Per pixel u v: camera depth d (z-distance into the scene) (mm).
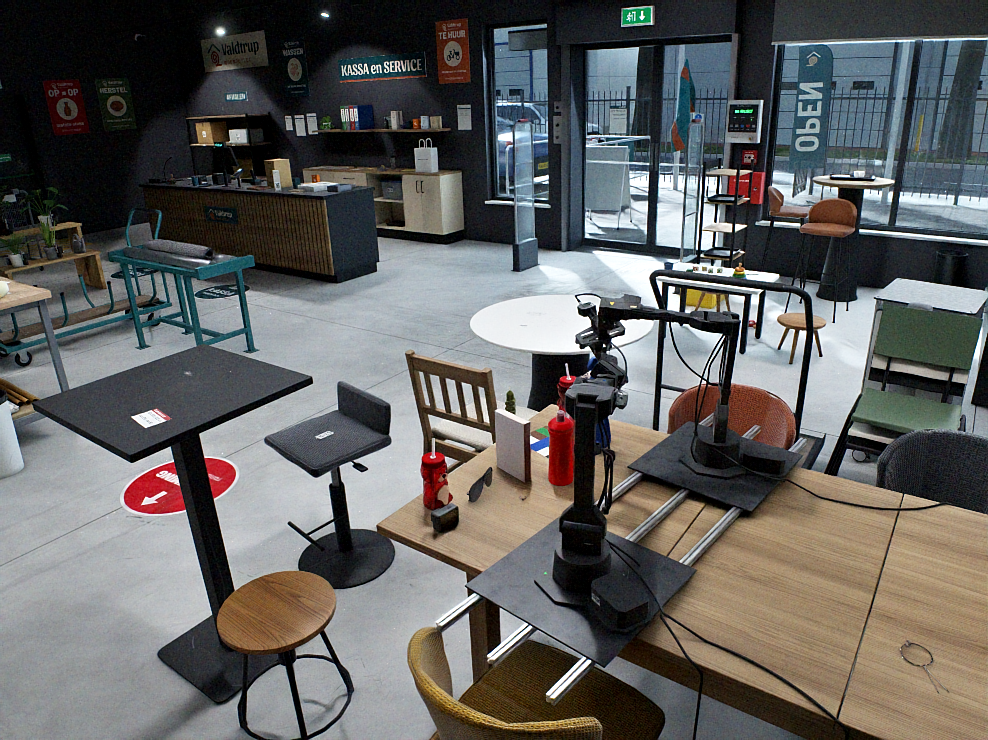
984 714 1198
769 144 6702
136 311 5472
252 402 1978
